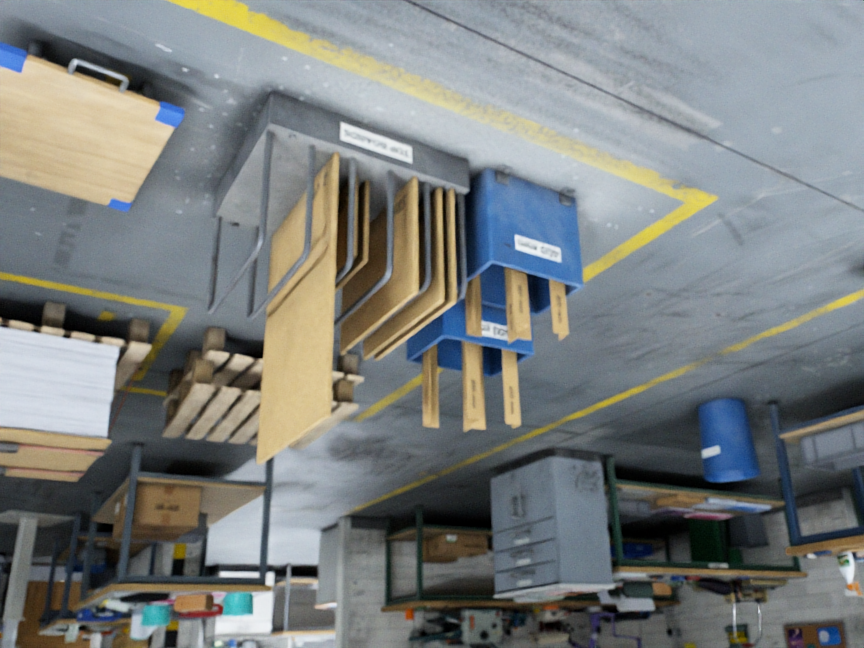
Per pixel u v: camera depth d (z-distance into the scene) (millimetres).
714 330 3419
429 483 6048
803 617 7041
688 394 4253
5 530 7075
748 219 2548
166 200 2294
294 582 10285
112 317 3018
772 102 2006
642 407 4438
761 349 3663
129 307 2943
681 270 2866
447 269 2057
